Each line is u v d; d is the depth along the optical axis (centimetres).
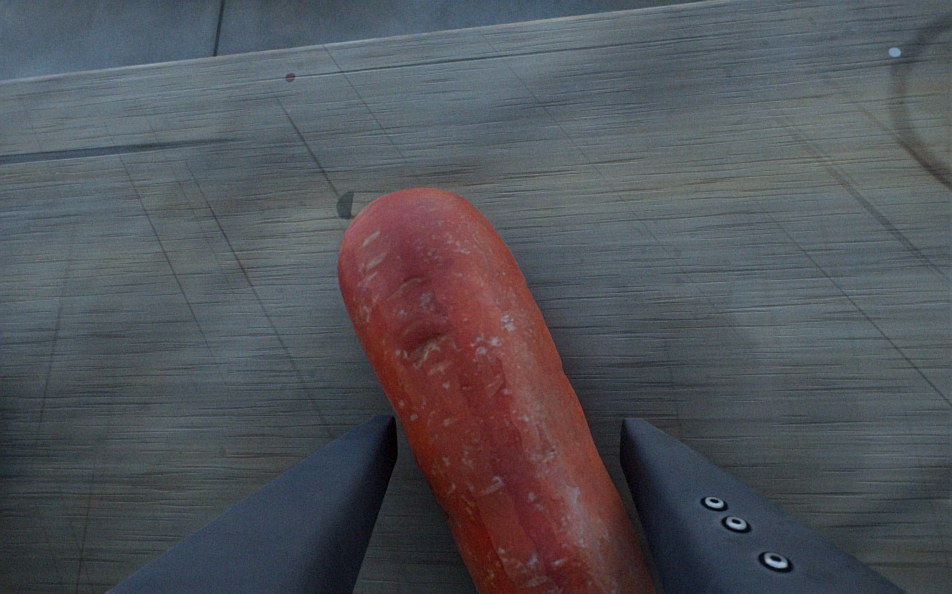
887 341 12.3
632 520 12.0
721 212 13.7
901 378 12.0
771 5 15.1
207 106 17.0
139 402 14.5
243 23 131.9
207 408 14.2
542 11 120.2
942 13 14.3
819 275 12.9
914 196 13.1
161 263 15.6
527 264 14.0
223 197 16.0
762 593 6.0
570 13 119.0
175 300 15.2
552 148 14.9
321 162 15.8
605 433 12.6
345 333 14.2
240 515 7.7
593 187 14.4
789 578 6.2
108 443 14.3
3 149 17.7
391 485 13.0
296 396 13.9
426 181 15.1
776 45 14.8
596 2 118.8
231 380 14.3
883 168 13.4
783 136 14.0
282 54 17.2
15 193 17.1
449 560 12.3
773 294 12.9
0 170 17.5
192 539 7.1
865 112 13.9
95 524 13.7
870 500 11.5
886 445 11.7
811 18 14.8
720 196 13.8
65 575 13.5
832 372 12.3
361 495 8.9
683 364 12.8
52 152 17.4
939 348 12.1
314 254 15.0
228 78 17.2
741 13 15.2
